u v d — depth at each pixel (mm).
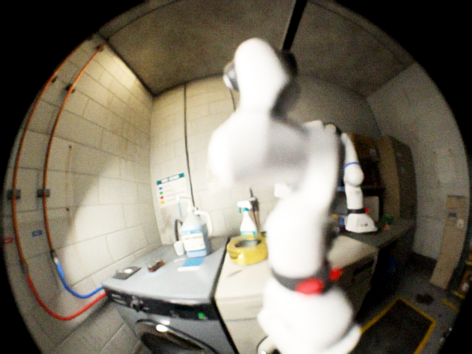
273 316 177
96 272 365
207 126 951
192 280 407
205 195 1052
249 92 125
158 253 774
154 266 491
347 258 333
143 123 805
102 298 340
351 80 566
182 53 410
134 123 680
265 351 314
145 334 343
